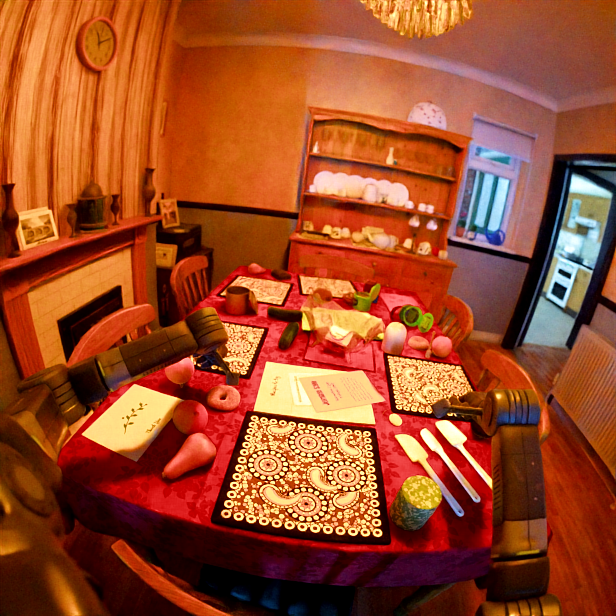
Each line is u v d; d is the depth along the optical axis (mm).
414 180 2533
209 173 2708
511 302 2871
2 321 884
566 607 600
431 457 661
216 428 681
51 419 296
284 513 499
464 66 2069
